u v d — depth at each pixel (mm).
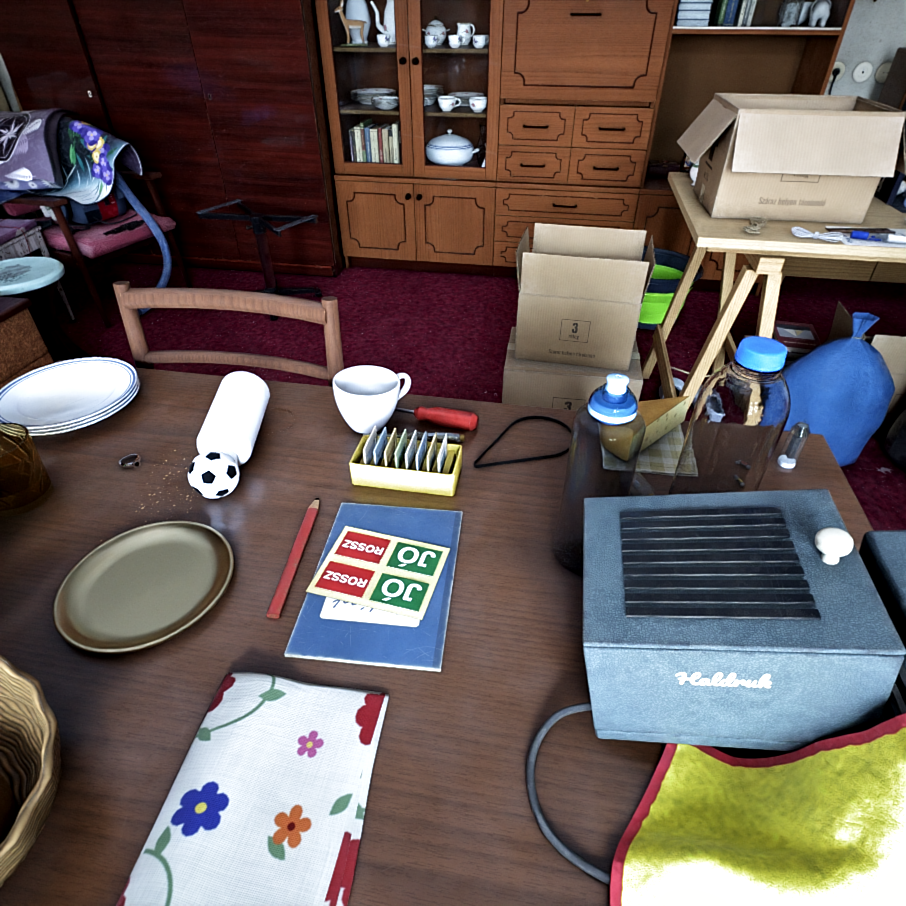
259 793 442
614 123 2699
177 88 2797
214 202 3108
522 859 415
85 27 2708
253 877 401
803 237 1474
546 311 1812
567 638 557
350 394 754
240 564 629
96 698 510
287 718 488
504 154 2859
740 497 475
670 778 455
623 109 2659
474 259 3184
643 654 394
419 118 2829
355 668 532
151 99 2849
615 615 411
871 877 341
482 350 2591
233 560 619
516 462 766
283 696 501
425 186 2998
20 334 1861
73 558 636
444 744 478
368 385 836
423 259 3234
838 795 377
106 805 442
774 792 420
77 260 2581
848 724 401
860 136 1424
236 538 659
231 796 433
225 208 3117
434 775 459
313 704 501
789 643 368
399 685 519
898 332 2729
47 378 888
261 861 409
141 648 536
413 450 731
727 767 460
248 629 565
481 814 438
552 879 405
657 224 2913
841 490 723
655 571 432
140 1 2605
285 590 594
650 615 403
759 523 447
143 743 479
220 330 2745
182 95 2812
